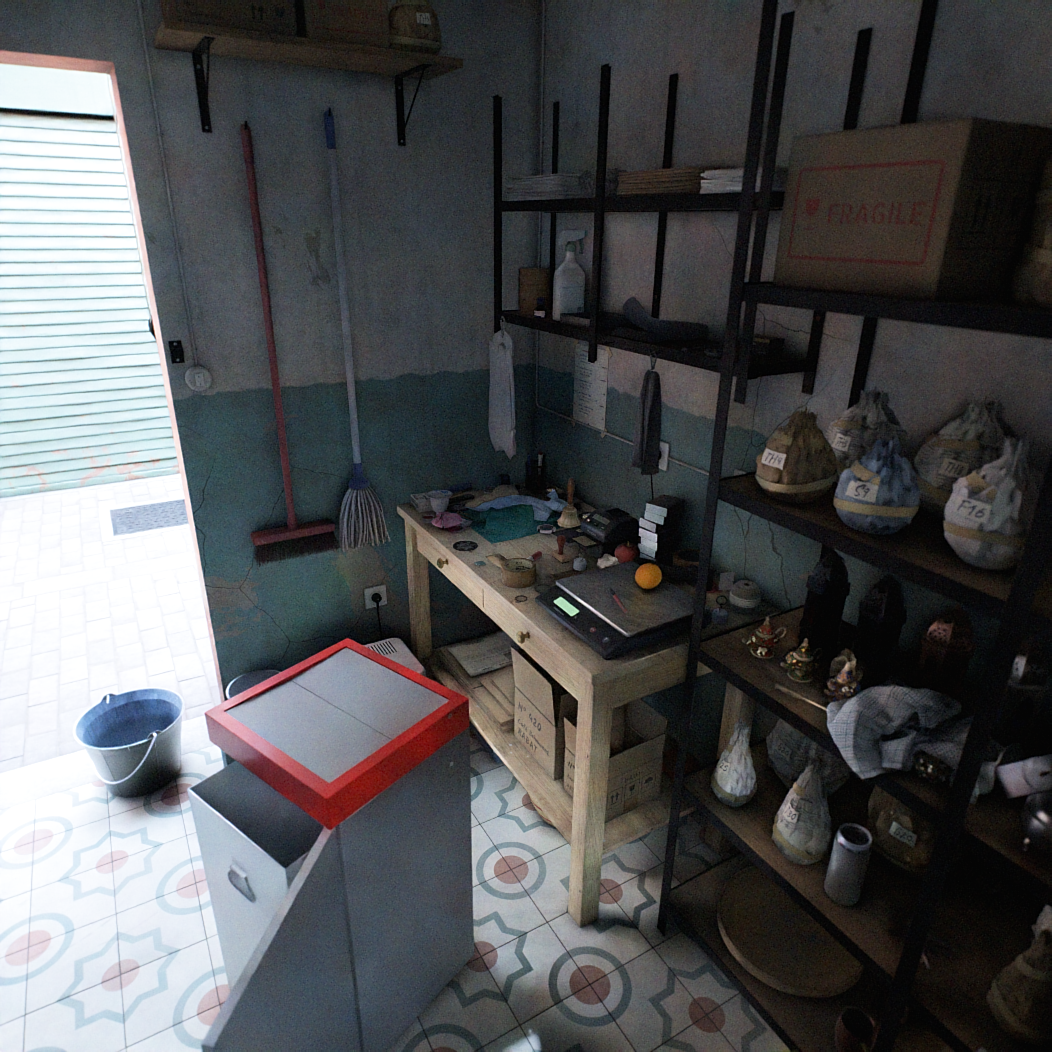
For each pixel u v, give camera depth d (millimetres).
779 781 1761
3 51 1730
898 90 1398
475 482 2790
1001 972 1234
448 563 2334
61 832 2228
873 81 1437
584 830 1819
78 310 4743
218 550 2380
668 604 1797
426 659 2739
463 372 2609
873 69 1433
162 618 3437
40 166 4400
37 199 4452
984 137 1004
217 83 1956
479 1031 1695
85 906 1989
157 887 2048
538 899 2029
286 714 1521
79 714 2758
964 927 1399
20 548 4132
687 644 1738
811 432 1328
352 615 2714
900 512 1189
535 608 1882
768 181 1427
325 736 1458
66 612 3470
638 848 2199
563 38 2243
